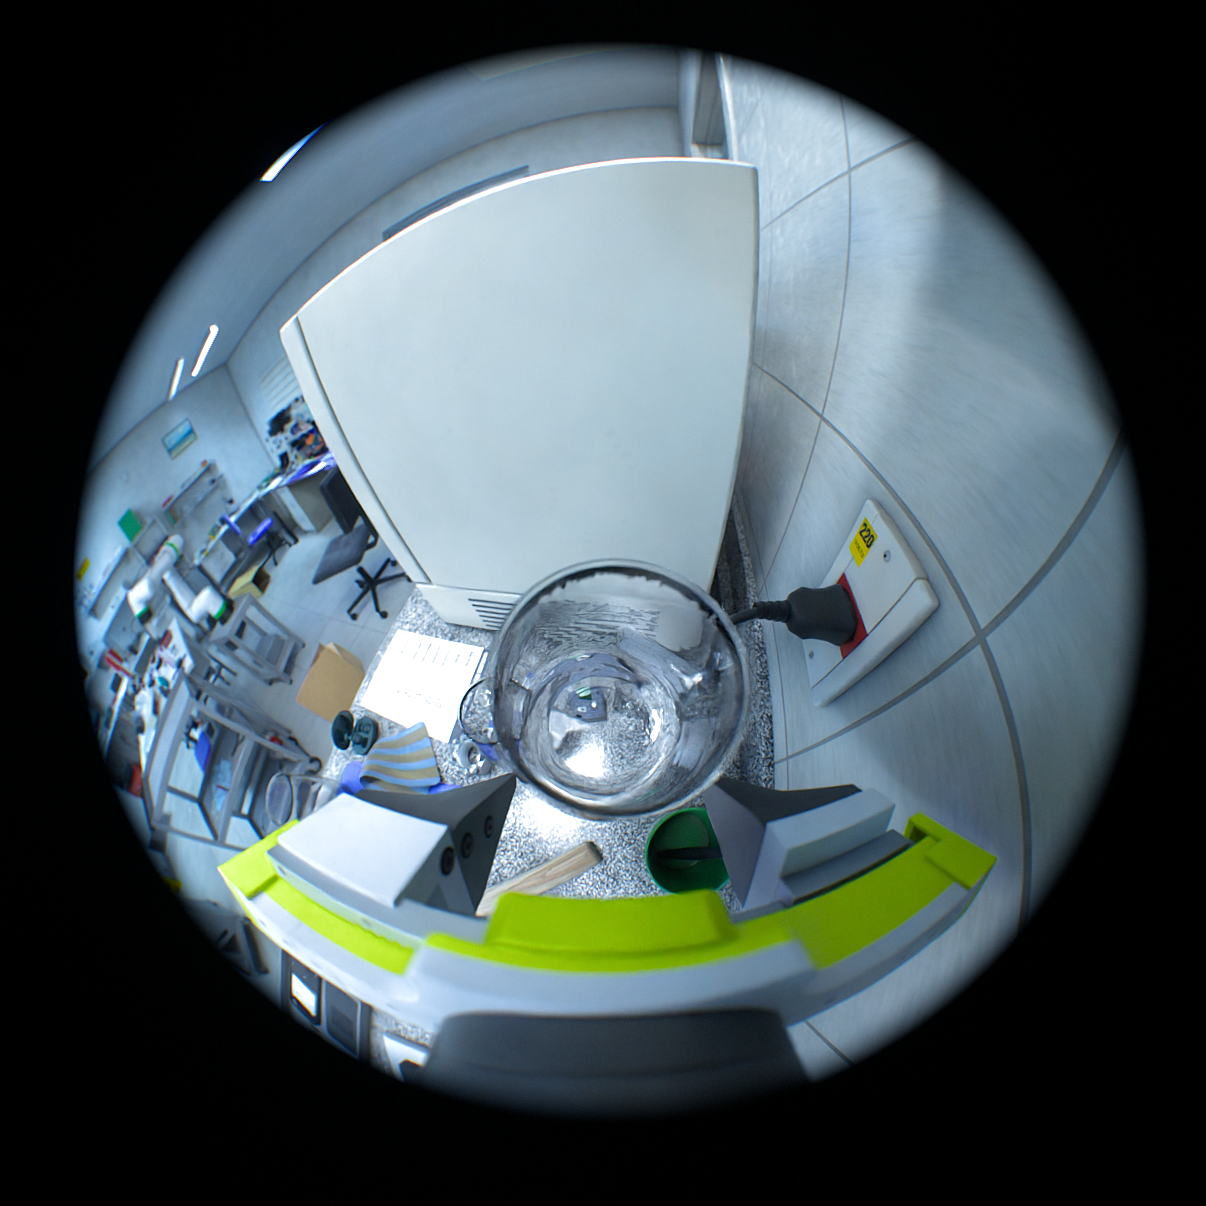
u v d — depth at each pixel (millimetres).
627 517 233
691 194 66
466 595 362
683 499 212
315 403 168
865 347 110
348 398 168
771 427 304
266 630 1634
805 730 190
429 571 336
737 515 468
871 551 126
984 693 51
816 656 180
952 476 71
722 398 152
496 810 85
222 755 526
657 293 113
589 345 140
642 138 489
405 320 125
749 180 52
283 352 1410
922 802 64
